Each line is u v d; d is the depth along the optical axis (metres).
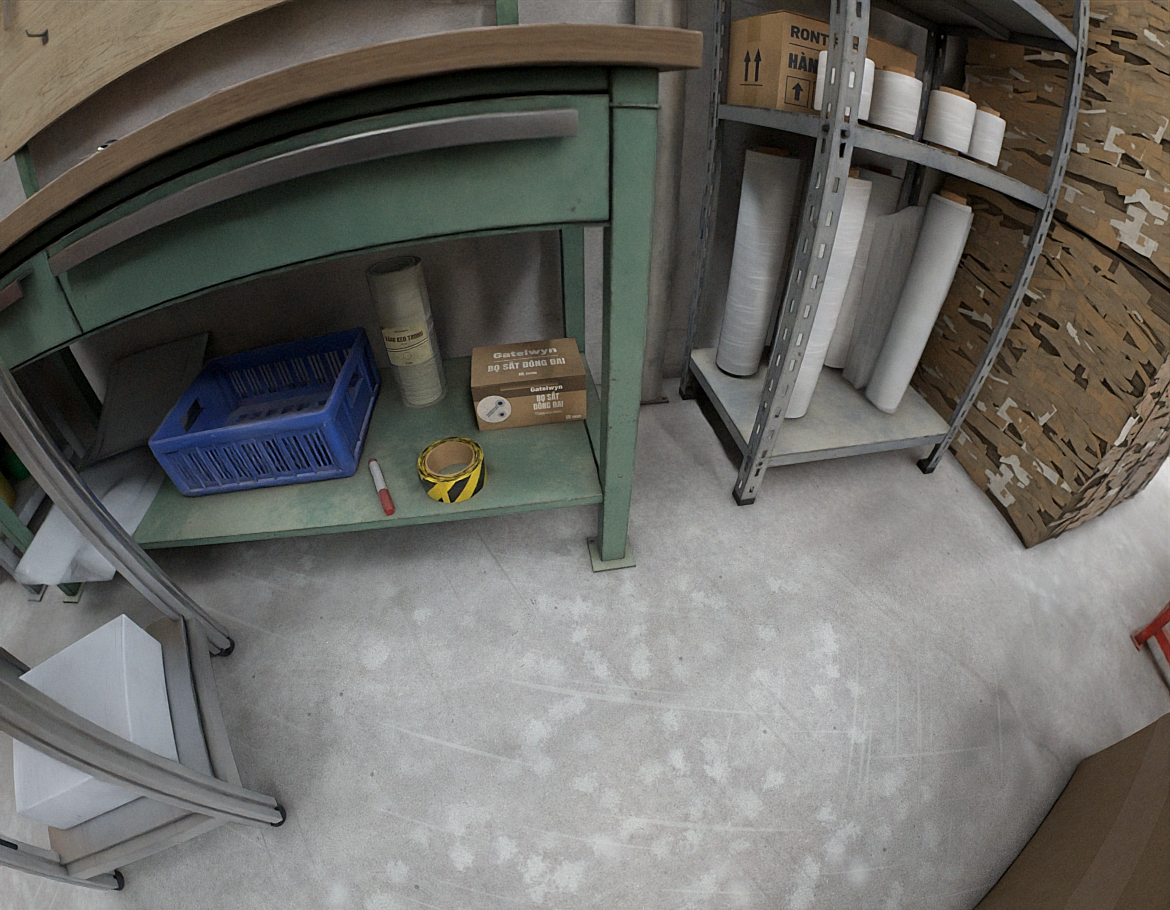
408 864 0.477
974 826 0.420
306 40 0.568
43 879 0.256
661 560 0.853
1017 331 0.751
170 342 0.943
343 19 0.558
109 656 0.427
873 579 0.788
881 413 0.944
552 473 0.759
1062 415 0.661
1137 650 0.522
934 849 0.416
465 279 1.011
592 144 0.369
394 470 0.775
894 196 0.739
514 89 0.332
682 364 1.266
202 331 0.950
